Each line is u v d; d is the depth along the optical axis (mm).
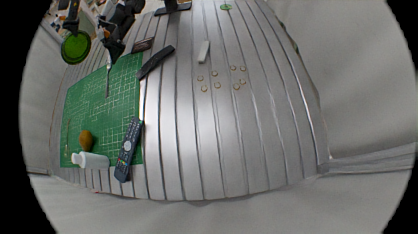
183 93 433
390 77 118
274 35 498
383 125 148
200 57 454
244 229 162
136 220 189
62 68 531
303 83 427
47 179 259
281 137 381
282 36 497
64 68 551
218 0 600
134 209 241
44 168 307
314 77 410
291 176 343
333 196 177
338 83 302
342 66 269
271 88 425
